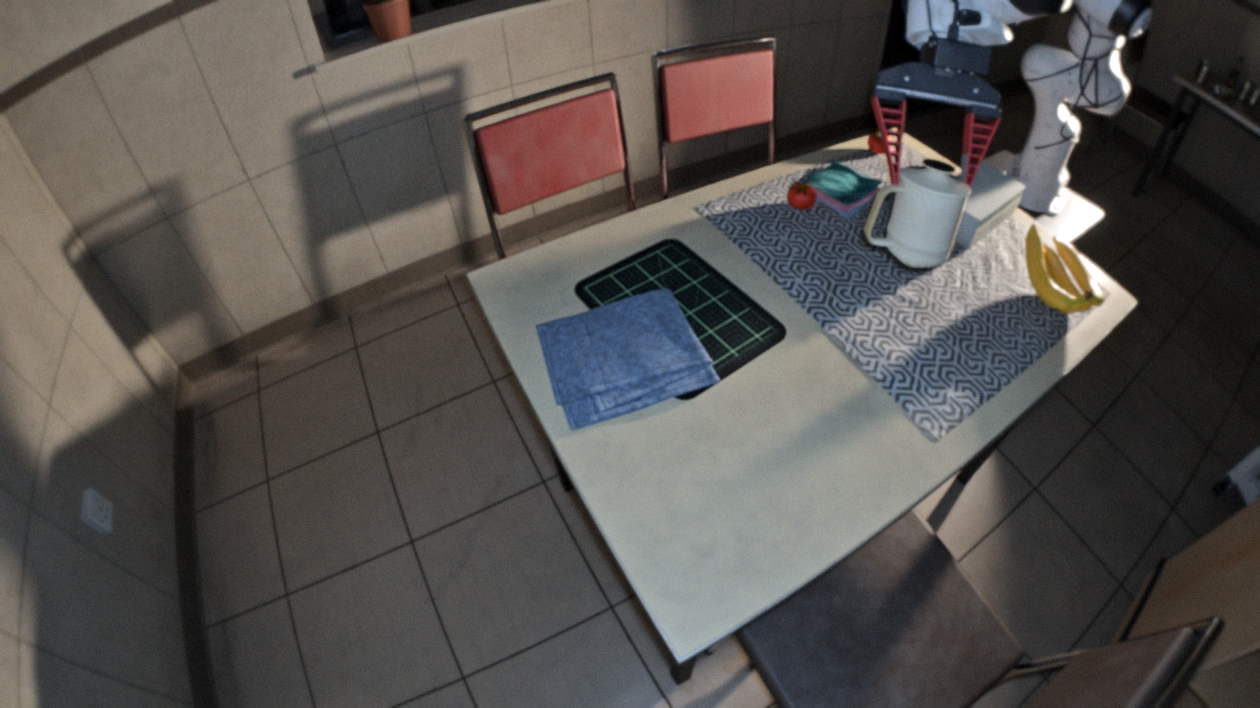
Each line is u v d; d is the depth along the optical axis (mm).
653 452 739
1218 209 2416
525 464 1571
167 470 1384
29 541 702
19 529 686
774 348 850
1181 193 2535
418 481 1536
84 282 1218
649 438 753
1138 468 1427
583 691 1160
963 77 601
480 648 1226
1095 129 3007
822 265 970
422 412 1696
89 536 903
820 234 1028
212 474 1532
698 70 1400
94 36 960
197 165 1360
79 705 629
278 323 1860
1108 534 1300
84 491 945
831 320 883
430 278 2100
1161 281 2010
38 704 533
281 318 1854
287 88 1382
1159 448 1463
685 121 1475
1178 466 1408
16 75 869
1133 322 1848
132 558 1034
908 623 814
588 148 1325
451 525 1446
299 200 1626
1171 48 2300
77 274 1188
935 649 779
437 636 1243
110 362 1258
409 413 1694
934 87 613
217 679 1109
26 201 980
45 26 855
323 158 1584
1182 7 2114
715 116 1501
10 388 791
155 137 1233
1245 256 2148
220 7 1128
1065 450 1502
